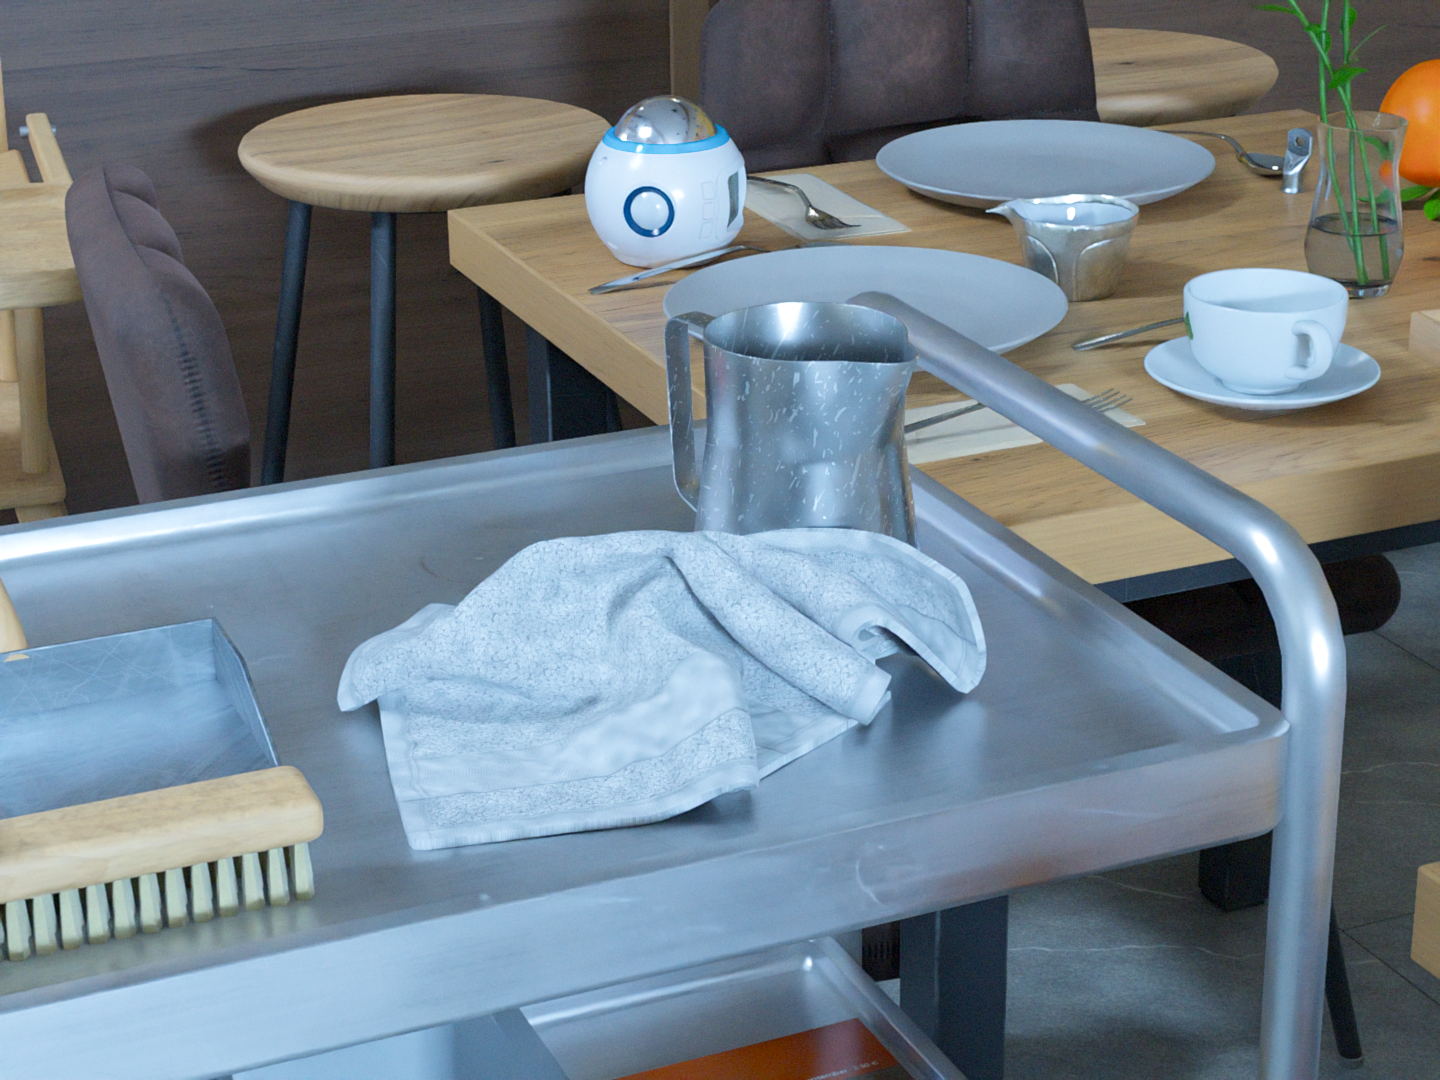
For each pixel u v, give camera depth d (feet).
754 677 3.823
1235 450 5.361
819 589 3.792
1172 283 6.442
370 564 4.328
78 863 3.177
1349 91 6.285
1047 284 6.161
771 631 3.712
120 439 9.405
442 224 9.616
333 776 3.631
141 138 9.095
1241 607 7.117
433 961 3.184
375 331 7.861
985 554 4.291
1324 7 6.174
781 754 3.638
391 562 4.335
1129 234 6.293
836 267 6.418
